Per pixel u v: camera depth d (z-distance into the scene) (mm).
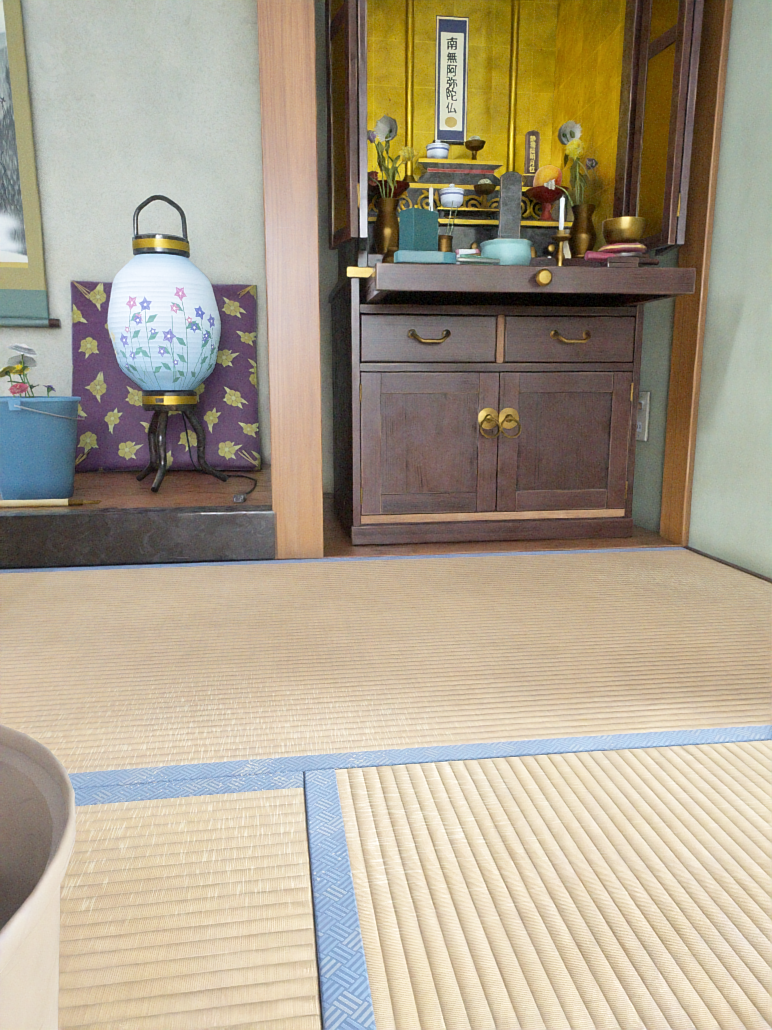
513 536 1912
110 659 1117
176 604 1390
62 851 214
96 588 1498
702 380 1793
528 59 2270
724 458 1714
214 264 2546
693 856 659
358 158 1715
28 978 204
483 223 2042
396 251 1671
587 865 645
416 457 1852
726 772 798
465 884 620
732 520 1690
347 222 1616
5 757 284
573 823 705
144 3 2388
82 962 542
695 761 820
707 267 1756
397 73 2225
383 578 1570
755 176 1591
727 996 513
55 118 2407
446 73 2239
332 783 772
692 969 535
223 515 1695
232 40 2440
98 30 2383
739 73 1641
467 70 2247
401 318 1782
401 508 1862
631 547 1851
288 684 1023
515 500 1900
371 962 539
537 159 2229
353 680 1036
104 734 882
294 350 1655
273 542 1722
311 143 1588
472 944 556
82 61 2391
